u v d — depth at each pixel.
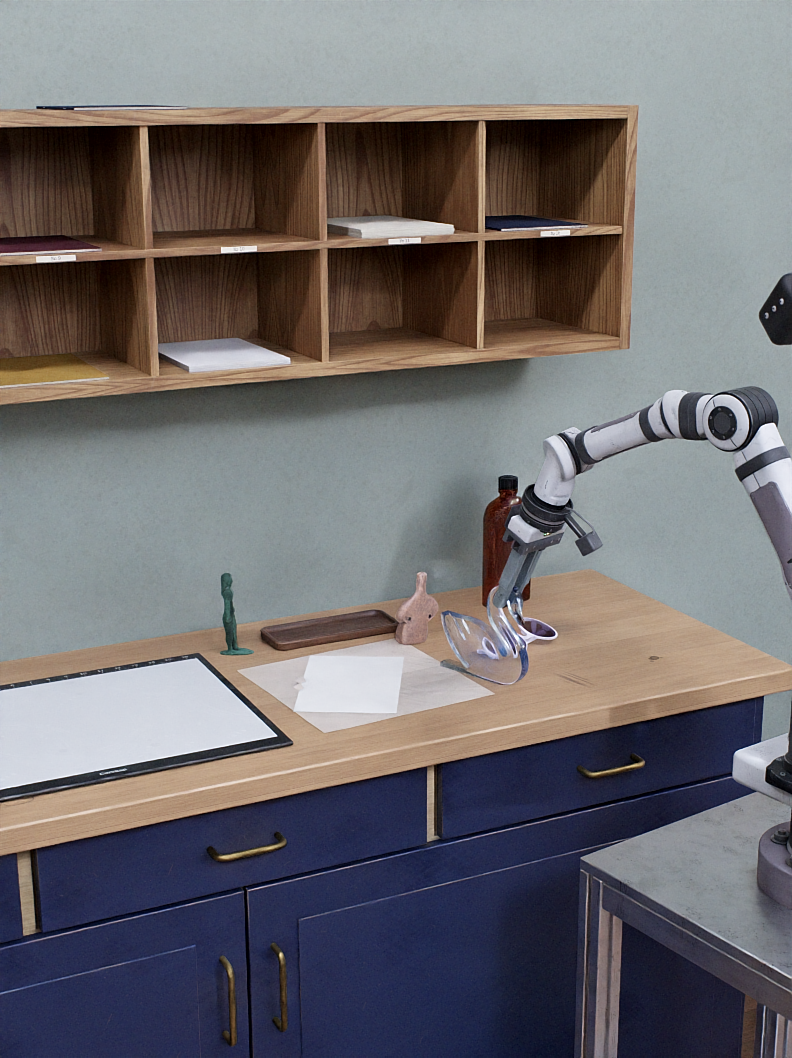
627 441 1.940
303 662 2.298
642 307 2.685
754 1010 3.008
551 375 2.637
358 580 2.570
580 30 2.502
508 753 2.118
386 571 2.589
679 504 2.825
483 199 2.213
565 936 2.239
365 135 2.375
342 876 2.048
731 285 2.756
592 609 2.529
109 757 1.957
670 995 2.361
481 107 2.173
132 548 2.382
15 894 1.848
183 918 1.957
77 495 2.323
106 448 2.325
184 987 1.979
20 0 2.117
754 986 1.719
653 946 2.320
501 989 2.211
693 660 2.302
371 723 2.079
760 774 1.759
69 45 2.160
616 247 2.347
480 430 2.603
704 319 2.749
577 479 2.713
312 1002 2.072
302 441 2.464
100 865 1.888
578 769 2.172
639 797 2.244
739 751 1.788
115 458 2.335
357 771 1.981
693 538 2.858
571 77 2.516
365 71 2.359
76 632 2.375
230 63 2.265
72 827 1.826
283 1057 2.077
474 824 2.122
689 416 1.857
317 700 2.152
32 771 1.918
